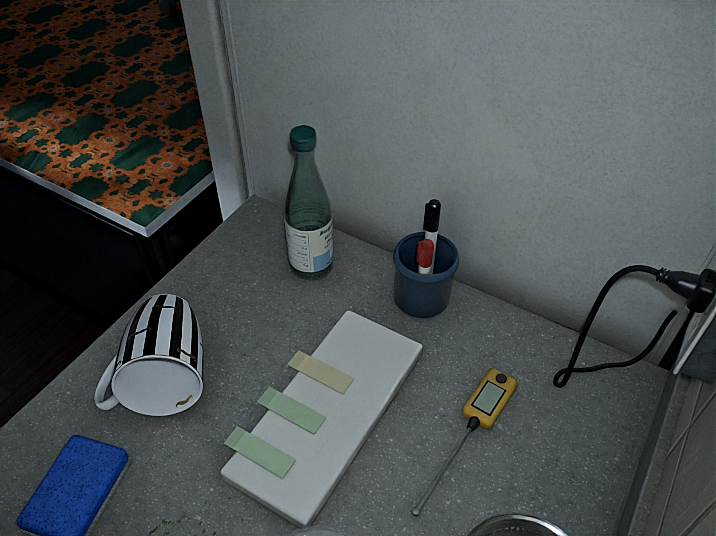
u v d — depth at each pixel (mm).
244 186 1080
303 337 841
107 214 1318
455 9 673
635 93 631
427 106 771
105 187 1349
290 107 892
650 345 792
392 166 863
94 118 1514
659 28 582
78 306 1795
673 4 564
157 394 770
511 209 804
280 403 745
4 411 1810
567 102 674
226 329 849
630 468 721
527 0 628
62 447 736
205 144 1448
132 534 671
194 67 943
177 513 686
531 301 889
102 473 686
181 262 929
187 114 1526
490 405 754
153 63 1678
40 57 1696
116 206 1310
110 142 1452
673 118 627
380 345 802
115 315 1737
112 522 679
